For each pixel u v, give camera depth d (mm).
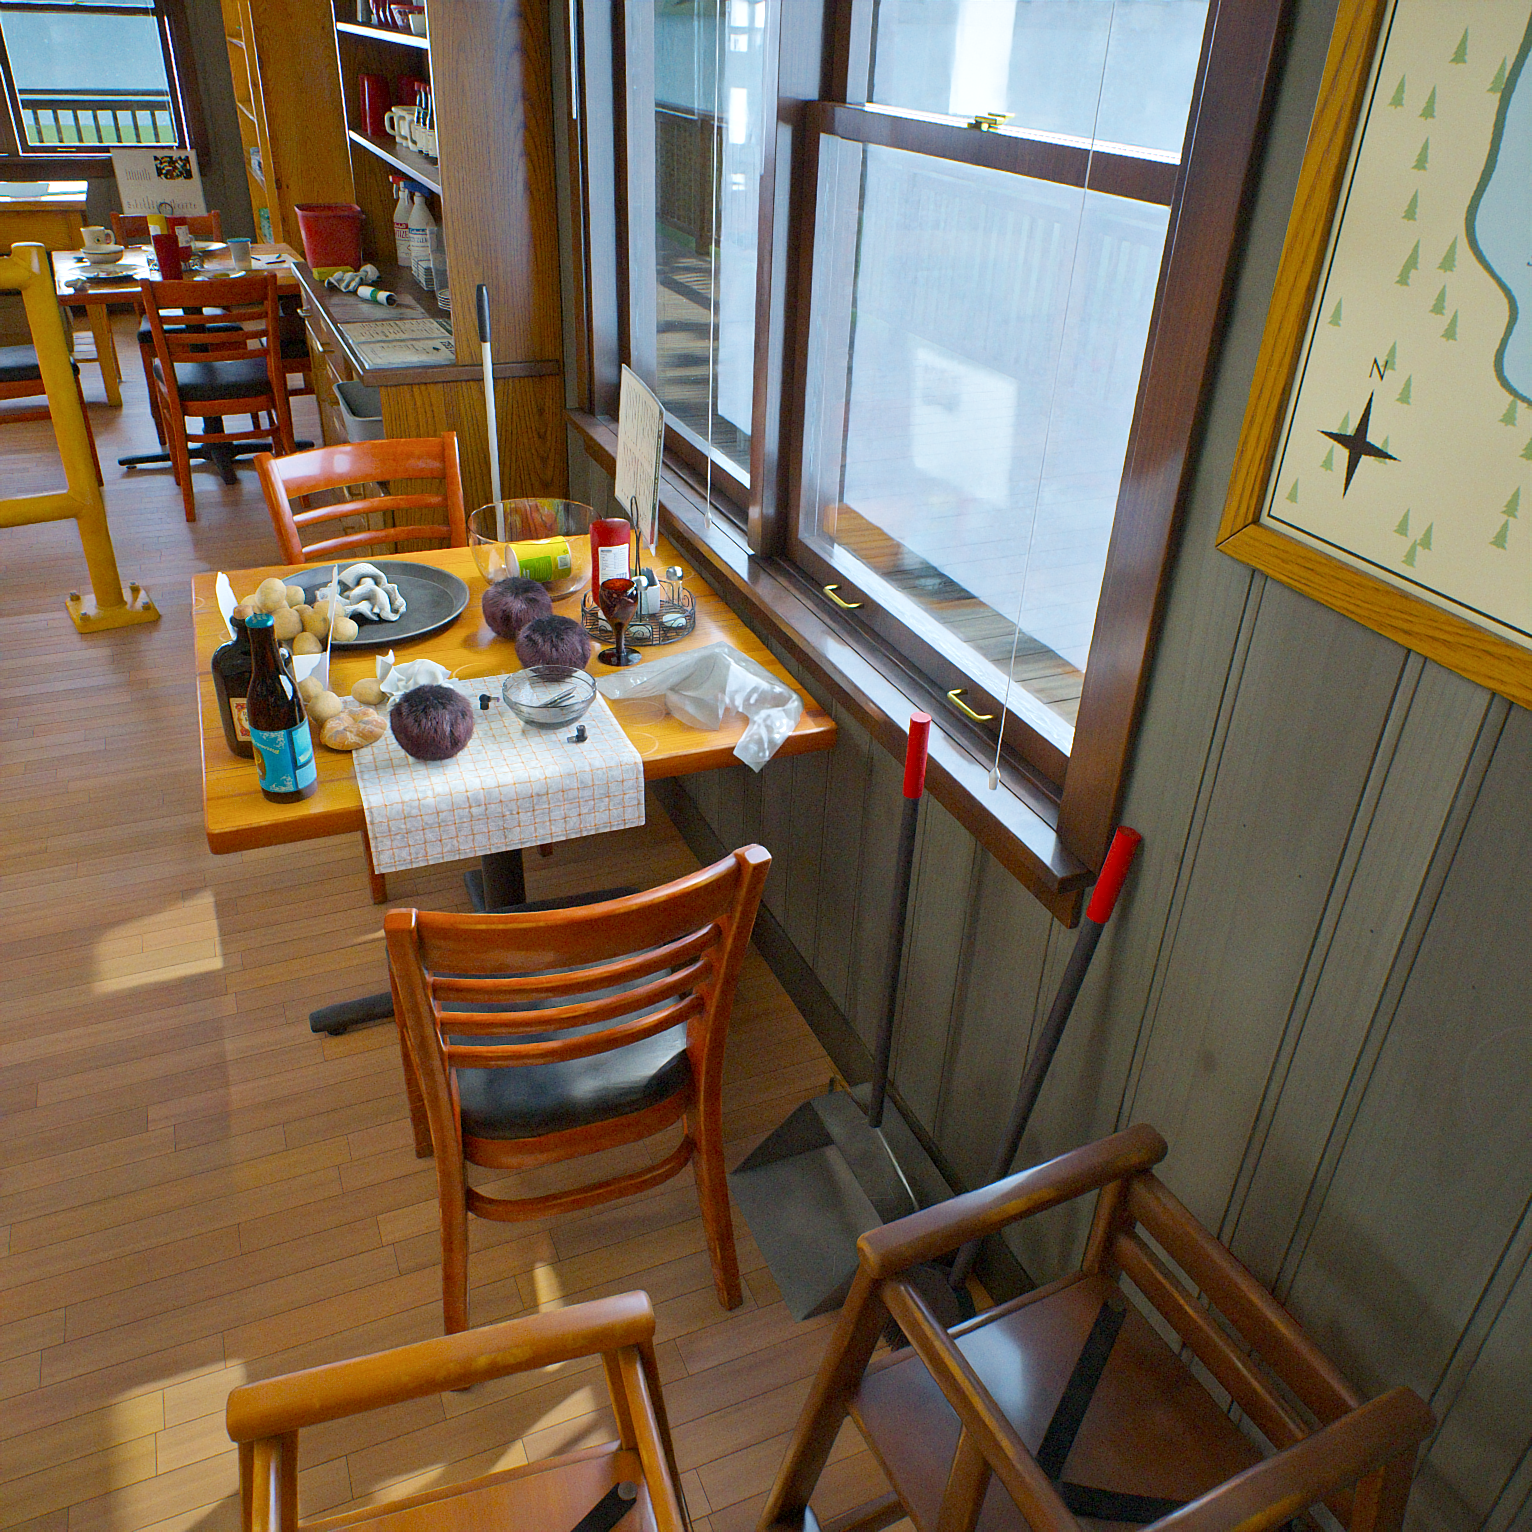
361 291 3776
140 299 4513
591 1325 1070
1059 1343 1317
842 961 2284
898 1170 1934
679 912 1453
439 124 2890
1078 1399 1264
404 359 3163
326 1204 2071
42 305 3472
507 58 2880
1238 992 1331
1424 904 1094
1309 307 1080
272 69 5621
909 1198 1965
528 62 2900
